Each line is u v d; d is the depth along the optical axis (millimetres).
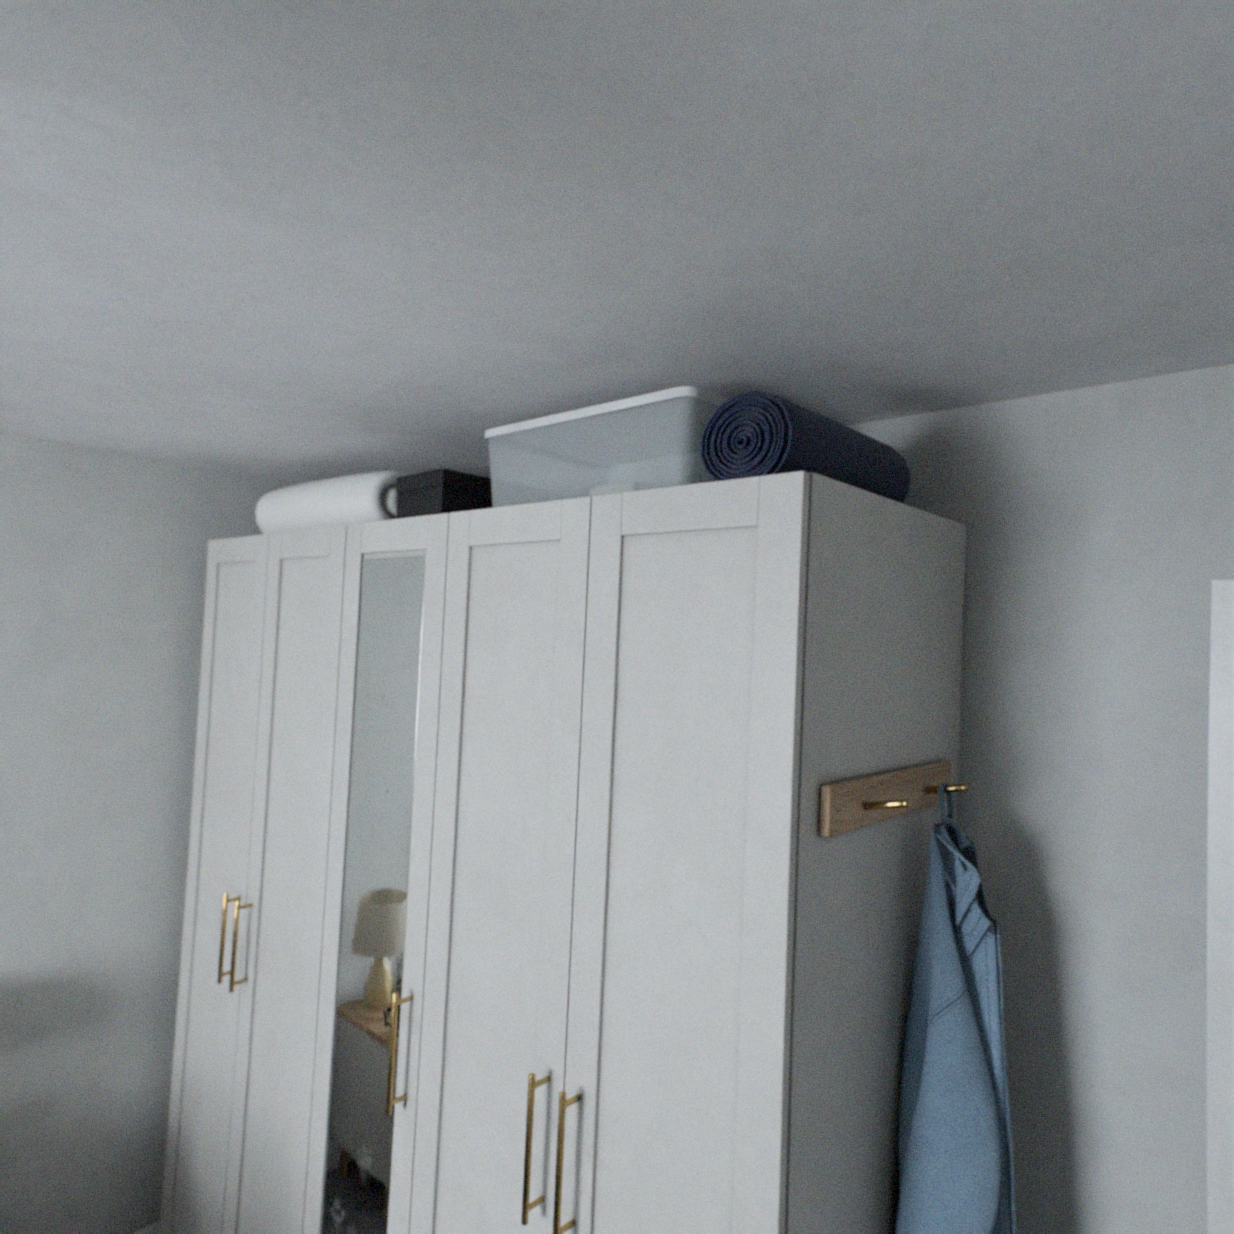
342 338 1343
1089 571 1412
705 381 1477
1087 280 1028
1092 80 677
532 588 1478
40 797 2249
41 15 661
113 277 1152
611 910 1308
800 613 1102
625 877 1291
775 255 990
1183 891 1303
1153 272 1002
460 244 998
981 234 924
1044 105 708
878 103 711
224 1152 2166
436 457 2234
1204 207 858
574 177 842
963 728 1539
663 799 1248
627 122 750
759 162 802
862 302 1114
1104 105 706
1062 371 1355
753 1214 1099
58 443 2268
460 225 951
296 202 920
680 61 670
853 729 1215
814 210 885
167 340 1398
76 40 686
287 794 2069
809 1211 1129
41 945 2258
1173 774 1318
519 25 639
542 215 920
